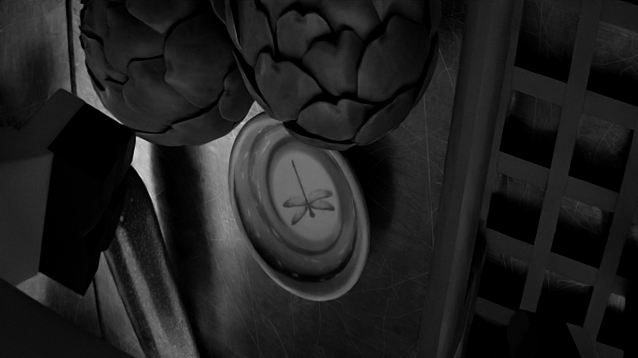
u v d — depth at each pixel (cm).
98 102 41.3
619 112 25.1
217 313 40.7
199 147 37.6
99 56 24.8
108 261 36.4
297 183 33.7
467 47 18.3
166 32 24.8
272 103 22.1
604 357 27.6
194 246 40.0
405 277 33.2
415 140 31.1
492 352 31.2
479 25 17.9
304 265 34.4
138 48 24.3
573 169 27.0
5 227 6.7
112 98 25.2
